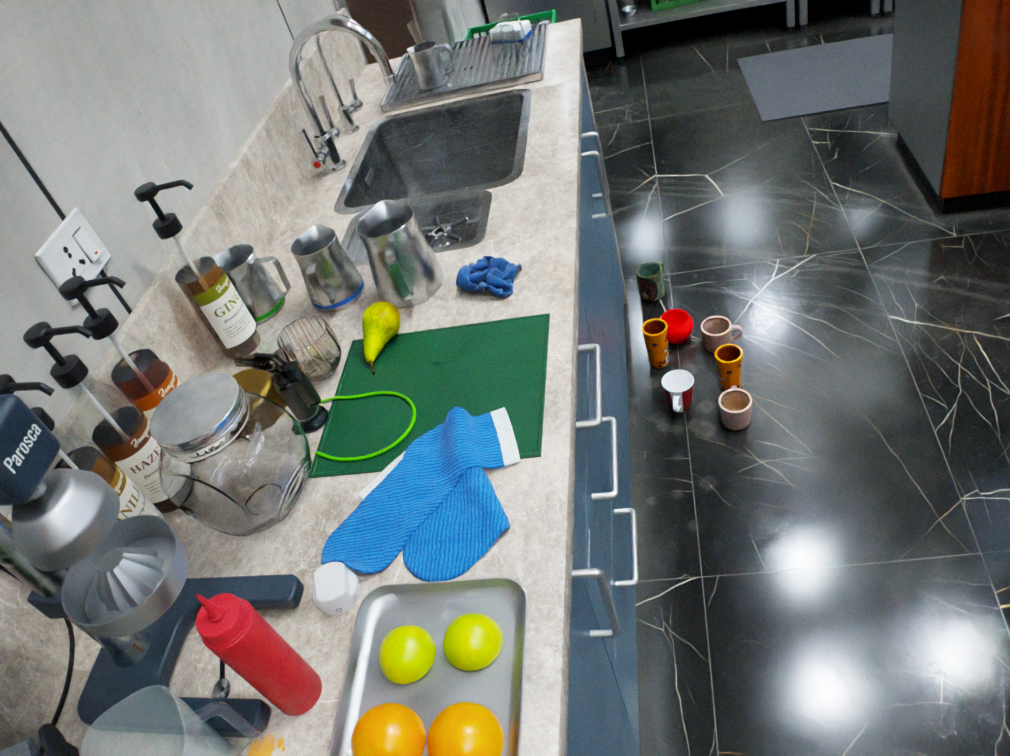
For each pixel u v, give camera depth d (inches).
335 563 33.58
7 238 34.83
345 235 56.21
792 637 65.14
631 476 81.95
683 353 93.10
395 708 28.01
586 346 46.38
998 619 61.25
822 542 70.82
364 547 35.06
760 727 60.48
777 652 64.55
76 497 24.27
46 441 23.46
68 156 39.27
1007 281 88.13
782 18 156.31
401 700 29.29
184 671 32.68
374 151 67.69
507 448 37.13
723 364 82.55
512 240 50.36
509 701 28.24
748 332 92.91
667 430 85.21
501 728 27.40
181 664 32.98
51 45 38.46
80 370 33.97
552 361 41.13
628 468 75.03
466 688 29.03
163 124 47.76
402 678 29.47
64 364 33.76
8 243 34.87
